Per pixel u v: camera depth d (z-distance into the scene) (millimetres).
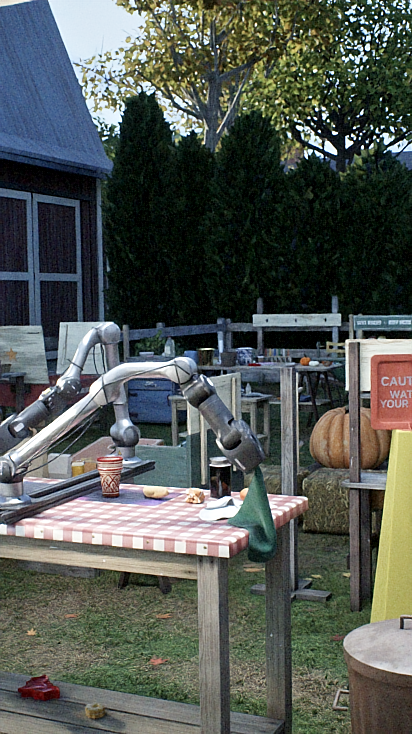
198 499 2849
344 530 6106
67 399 3217
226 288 17581
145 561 2549
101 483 2964
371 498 4811
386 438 7635
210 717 2483
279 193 17474
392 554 3252
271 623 2897
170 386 11398
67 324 11558
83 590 5076
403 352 4514
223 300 17582
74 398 10606
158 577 4986
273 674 2906
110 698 3079
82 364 3249
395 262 16311
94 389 2620
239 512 2622
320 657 4055
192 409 4817
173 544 2455
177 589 5058
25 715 2977
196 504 2840
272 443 10054
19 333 10140
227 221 17598
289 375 4819
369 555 4799
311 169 17435
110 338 3272
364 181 17401
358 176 17321
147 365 2606
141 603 4833
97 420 11282
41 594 5022
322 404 11171
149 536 2485
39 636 4387
